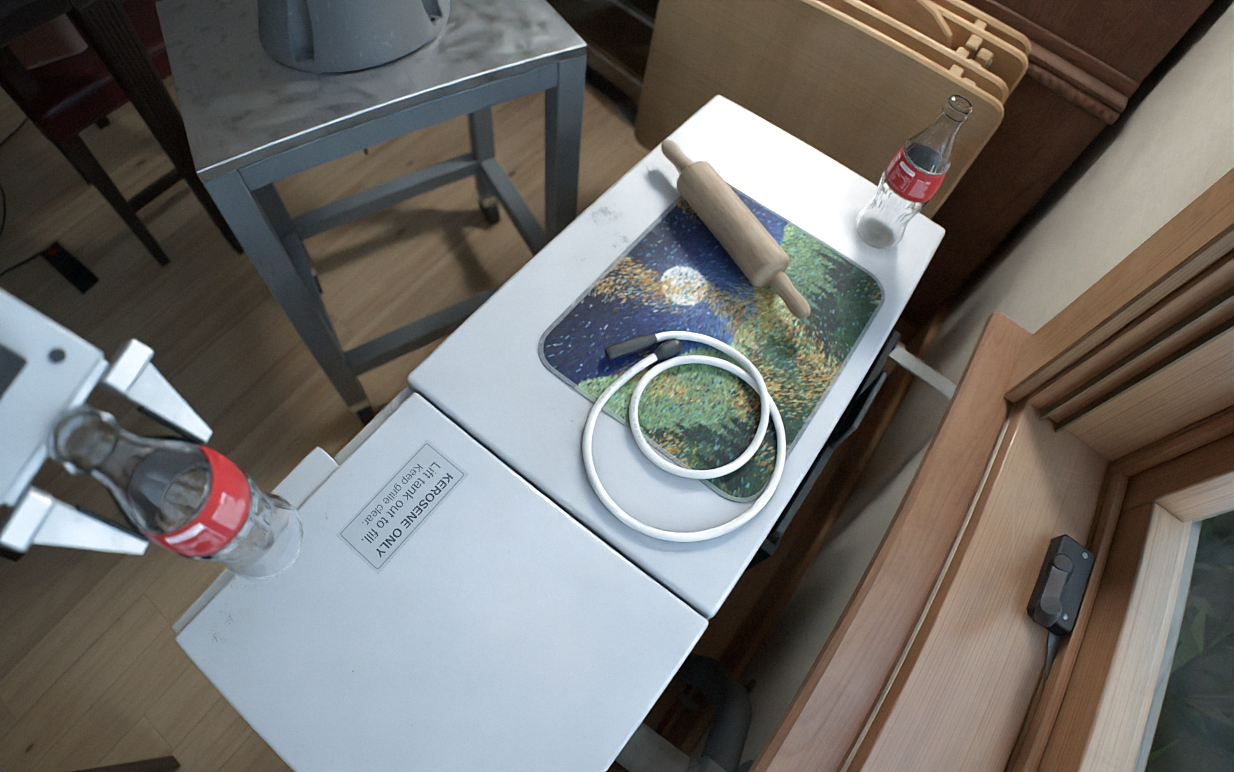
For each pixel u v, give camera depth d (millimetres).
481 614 424
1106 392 505
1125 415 507
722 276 577
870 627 486
